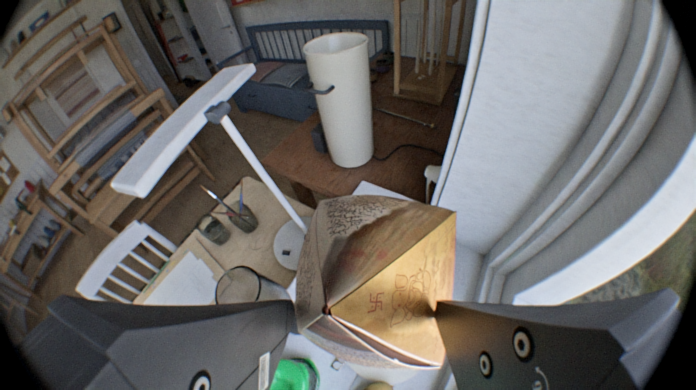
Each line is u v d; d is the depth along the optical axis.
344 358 0.091
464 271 0.375
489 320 0.051
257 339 0.065
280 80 2.040
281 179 1.916
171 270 0.649
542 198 0.224
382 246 0.087
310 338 0.094
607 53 0.103
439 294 0.103
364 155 0.655
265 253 0.664
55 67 1.010
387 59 1.107
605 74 0.115
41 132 1.318
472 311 0.061
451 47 1.069
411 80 0.959
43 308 1.202
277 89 2.063
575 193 0.168
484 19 0.156
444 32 0.624
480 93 0.201
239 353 0.053
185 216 1.801
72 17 1.248
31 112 1.179
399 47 0.745
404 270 0.087
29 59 0.935
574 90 0.142
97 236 1.796
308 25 2.001
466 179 0.289
